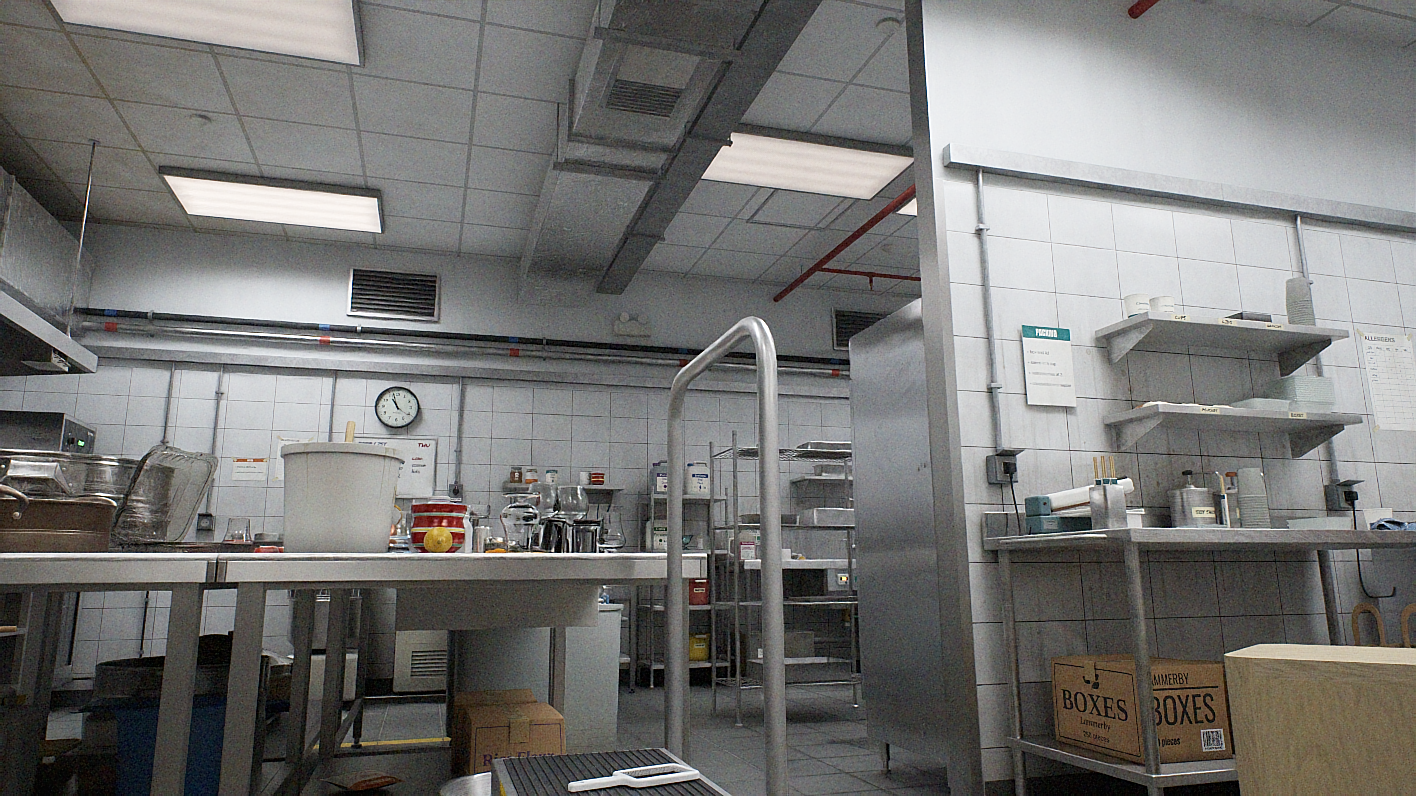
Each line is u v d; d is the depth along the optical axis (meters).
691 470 6.834
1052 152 3.515
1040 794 2.961
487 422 6.738
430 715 5.135
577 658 3.318
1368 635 3.514
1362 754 1.805
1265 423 3.332
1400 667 1.786
